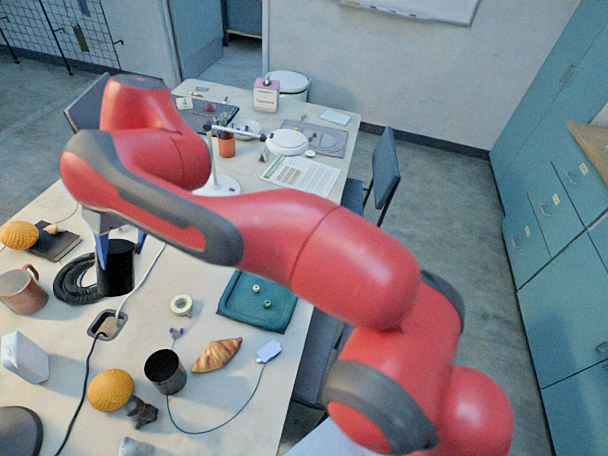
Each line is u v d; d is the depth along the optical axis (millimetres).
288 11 2468
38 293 790
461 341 1698
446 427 319
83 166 335
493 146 2813
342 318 316
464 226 2321
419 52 2475
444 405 319
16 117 2569
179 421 685
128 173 331
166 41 2843
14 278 788
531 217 1884
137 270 924
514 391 1547
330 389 304
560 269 1541
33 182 2105
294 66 2758
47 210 1032
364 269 289
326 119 1638
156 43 2869
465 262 2085
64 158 343
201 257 323
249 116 1580
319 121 1627
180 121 436
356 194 1694
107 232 538
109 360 750
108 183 334
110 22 2820
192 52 3203
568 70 1975
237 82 3455
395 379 291
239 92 1739
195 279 928
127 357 760
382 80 2685
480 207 2493
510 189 2343
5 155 2249
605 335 1214
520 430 1429
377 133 3033
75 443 635
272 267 323
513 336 1754
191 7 2997
